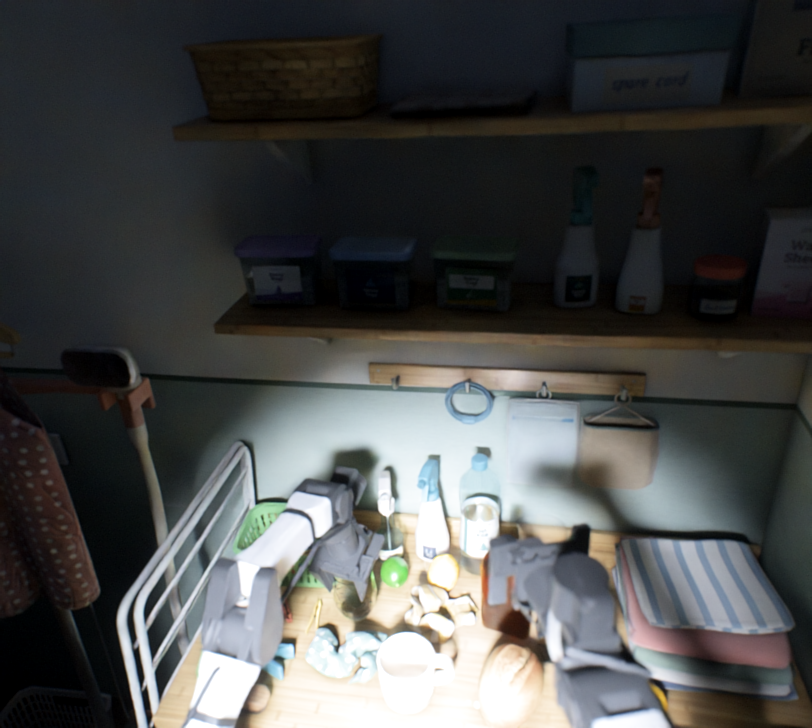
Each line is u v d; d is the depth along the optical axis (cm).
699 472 132.9
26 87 121.2
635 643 113.6
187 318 137.7
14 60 119.3
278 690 118.7
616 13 99.8
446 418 137.7
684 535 140.5
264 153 118.7
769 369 120.7
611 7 99.5
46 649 198.9
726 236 111.4
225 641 90.8
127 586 180.1
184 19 110.9
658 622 113.9
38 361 149.8
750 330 99.4
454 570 134.1
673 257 114.4
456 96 101.5
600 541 143.0
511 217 116.1
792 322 101.0
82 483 165.2
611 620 66.5
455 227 118.7
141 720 117.1
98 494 166.0
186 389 146.2
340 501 109.9
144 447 123.1
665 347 99.5
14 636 198.5
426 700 112.9
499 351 128.4
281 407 143.9
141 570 176.2
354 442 144.8
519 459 133.1
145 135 121.2
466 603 130.8
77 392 118.4
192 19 110.7
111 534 171.8
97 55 116.2
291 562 99.6
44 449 109.0
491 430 137.1
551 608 70.7
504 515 146.7
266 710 115.5
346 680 119.6
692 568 124.5
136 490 163.1
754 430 126.6
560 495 141.5
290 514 103.6
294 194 121.2
